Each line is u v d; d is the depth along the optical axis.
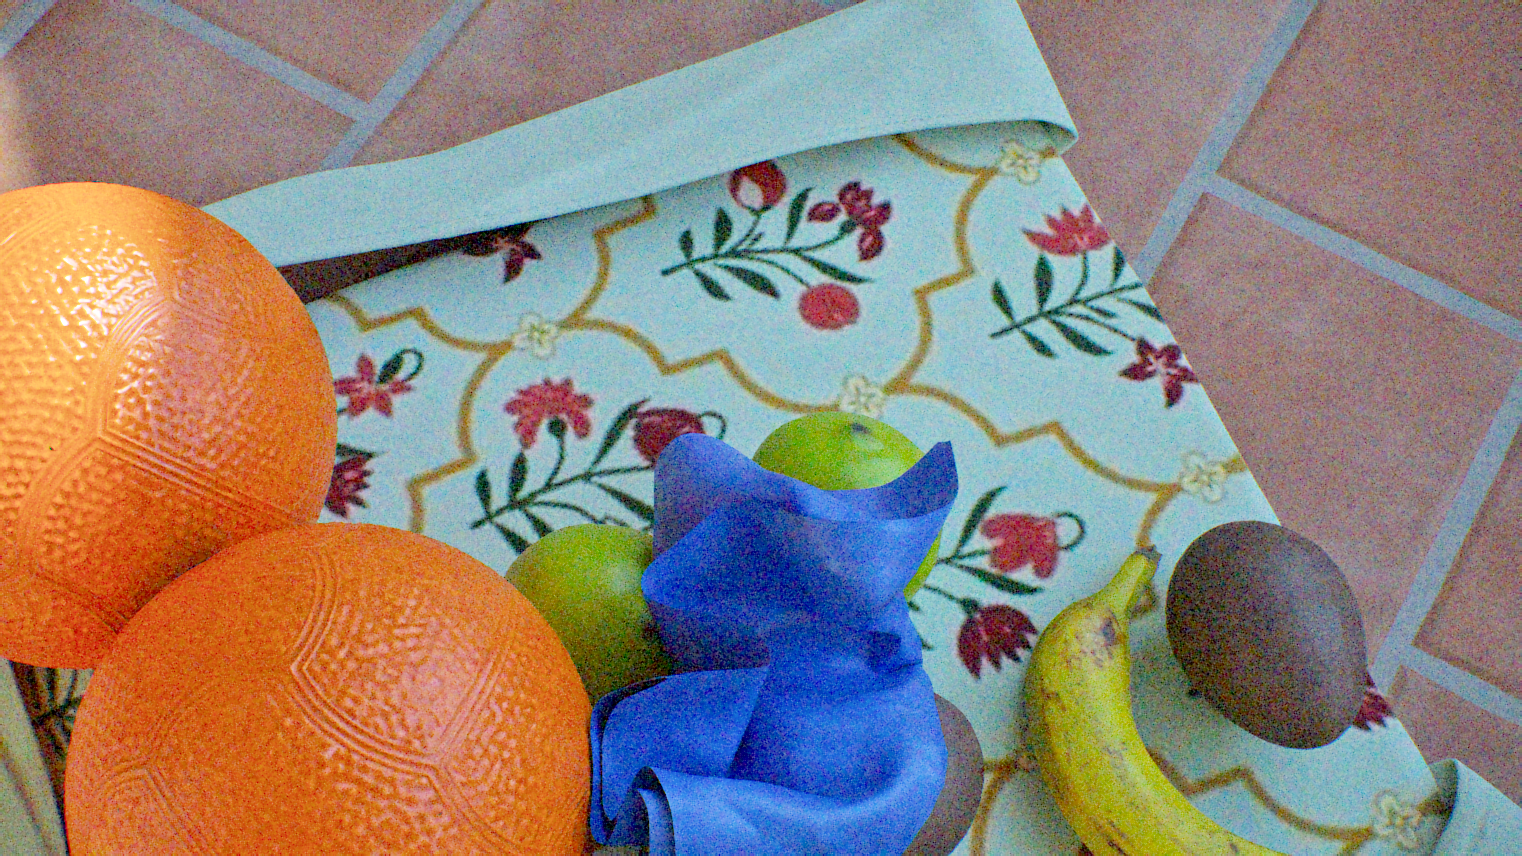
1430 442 0.828
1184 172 0.879
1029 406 0.815
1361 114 0.894
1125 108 0.892
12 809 0.739
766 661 0.649
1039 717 0.735
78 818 0.625
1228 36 0.910
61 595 0.665
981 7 0.880
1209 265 0.860
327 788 0.592
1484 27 0.915
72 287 0.659
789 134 0.845
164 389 0.658
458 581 0.640
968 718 0.760
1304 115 0.893
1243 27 0.912
